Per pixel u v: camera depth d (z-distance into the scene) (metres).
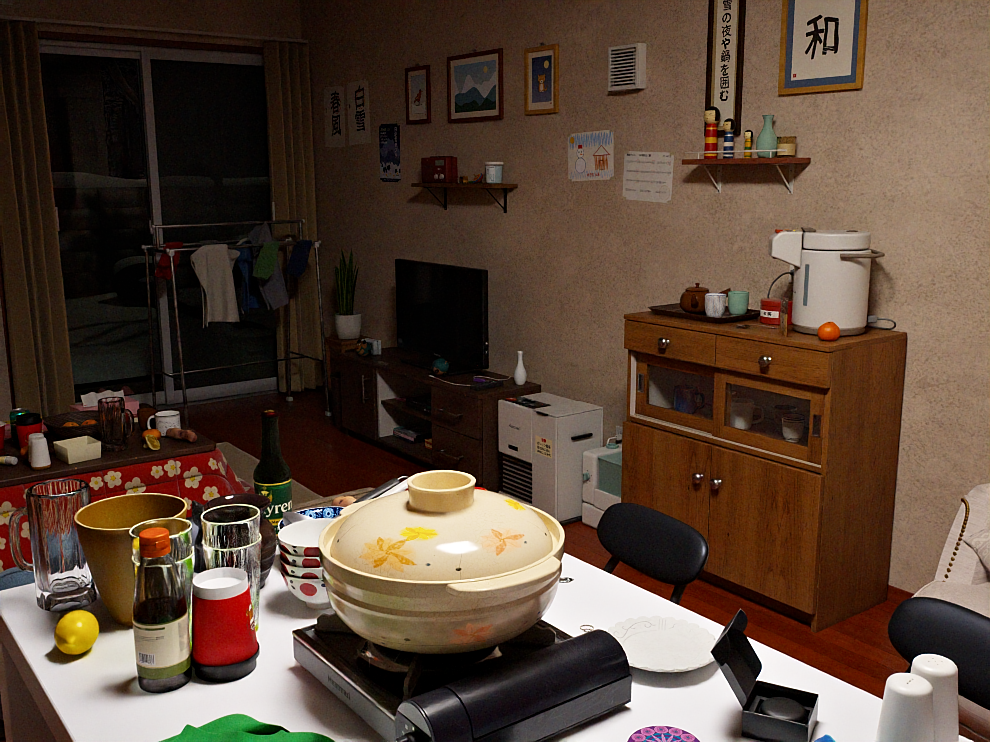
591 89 3.879
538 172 4.201
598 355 4.037
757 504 2.956
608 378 4.005
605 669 1.130
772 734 1.084
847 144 3.008
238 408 5.647
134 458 3.309
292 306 5.845
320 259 5.938
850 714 1.147
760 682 1.158
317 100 5.721
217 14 5.467
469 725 1.019
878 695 2.526
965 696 1.394
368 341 4.913
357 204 5.493
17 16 4.794
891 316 2.961
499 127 4.379
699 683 1.218
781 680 1.224
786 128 3.177
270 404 5.740
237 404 5.744
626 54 3.647
